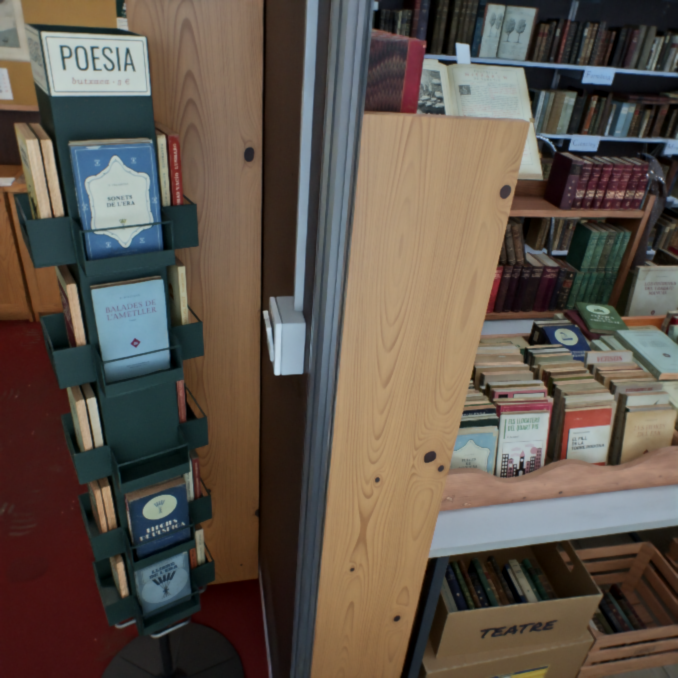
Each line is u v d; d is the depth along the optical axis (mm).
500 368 1430
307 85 672
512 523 1260
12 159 3252
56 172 816
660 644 1743
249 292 1435
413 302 839
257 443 1692
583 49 3378
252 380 1573
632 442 1374
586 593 1612
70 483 2310
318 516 914
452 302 853
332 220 662
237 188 1296
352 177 645
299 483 933
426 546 1141
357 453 971
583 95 3553
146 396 1059
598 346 1673
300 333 804
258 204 1325
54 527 2120
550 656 1637
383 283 811
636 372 1466
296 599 1031
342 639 1247
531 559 1727
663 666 1847
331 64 587
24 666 1689
